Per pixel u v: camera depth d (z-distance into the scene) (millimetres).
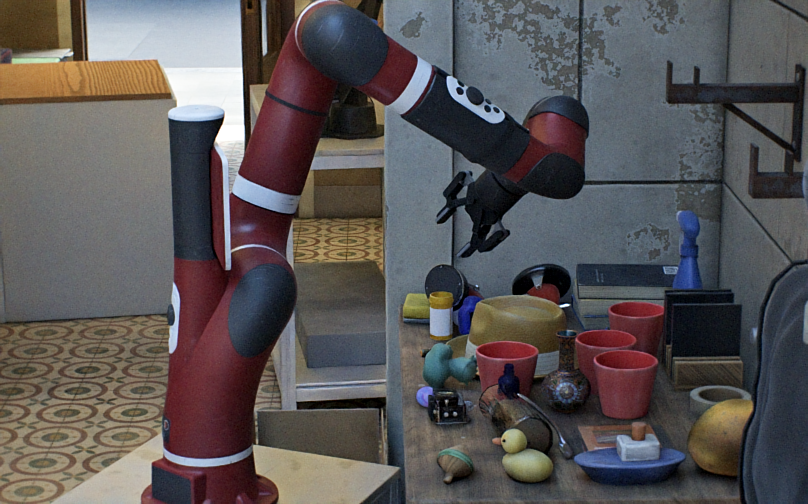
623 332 3239
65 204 6151
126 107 6106
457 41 3661
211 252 2633
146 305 6296
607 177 3739
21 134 6062
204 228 2620
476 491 2777
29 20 9125
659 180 3744
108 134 6118
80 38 9164
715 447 2785
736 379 3212
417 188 3720
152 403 5420
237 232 2811
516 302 3399
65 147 6101
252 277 2663
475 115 2691
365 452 3867
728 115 3679
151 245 6245
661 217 3763
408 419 3087
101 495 2788
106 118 6103
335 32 2617
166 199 6214
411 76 2653
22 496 4727
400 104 2670
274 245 2802
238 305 2642
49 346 5965
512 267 3786
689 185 3747
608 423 3064
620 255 3783
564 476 2834
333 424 3848
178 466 2698
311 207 7656
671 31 3662
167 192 6208
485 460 2902
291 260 5013
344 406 5387
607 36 3663
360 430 3854
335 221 7608
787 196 2357
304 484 2828
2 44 9154
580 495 2760
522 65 3676
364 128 5131
